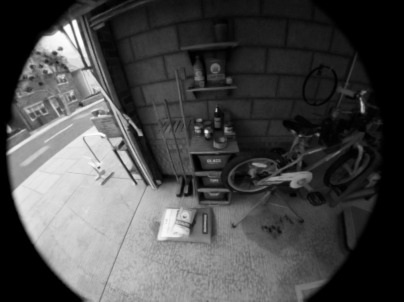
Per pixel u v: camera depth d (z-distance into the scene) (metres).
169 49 0.886
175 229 1.139
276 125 1.199
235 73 0.956
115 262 0.985
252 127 1.253
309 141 1.255
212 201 1.446
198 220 1.250
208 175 1.092
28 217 1.318
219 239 1.150
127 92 1.105
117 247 1.117
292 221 1.147
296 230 1.058
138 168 1.633
